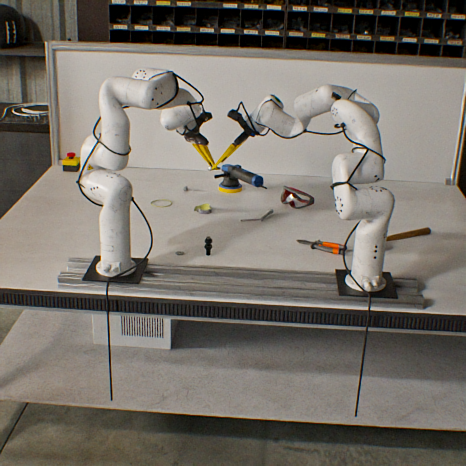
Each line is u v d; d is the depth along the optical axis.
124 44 3.188
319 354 2.850
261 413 2.489
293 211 2.967
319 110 2.334
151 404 2.515
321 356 2.837
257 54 3.168
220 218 2.869
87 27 3.531
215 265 2.470
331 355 2.846
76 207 2.930
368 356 2.847
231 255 2.550
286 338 2.955
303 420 2.467
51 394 2.545
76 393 2.556
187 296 2.257
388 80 3.204
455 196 3.205
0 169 3.556
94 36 3.545
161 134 3.367
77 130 3.385
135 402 2.522
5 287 2.273
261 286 2.253
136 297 2.246
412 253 2.615
